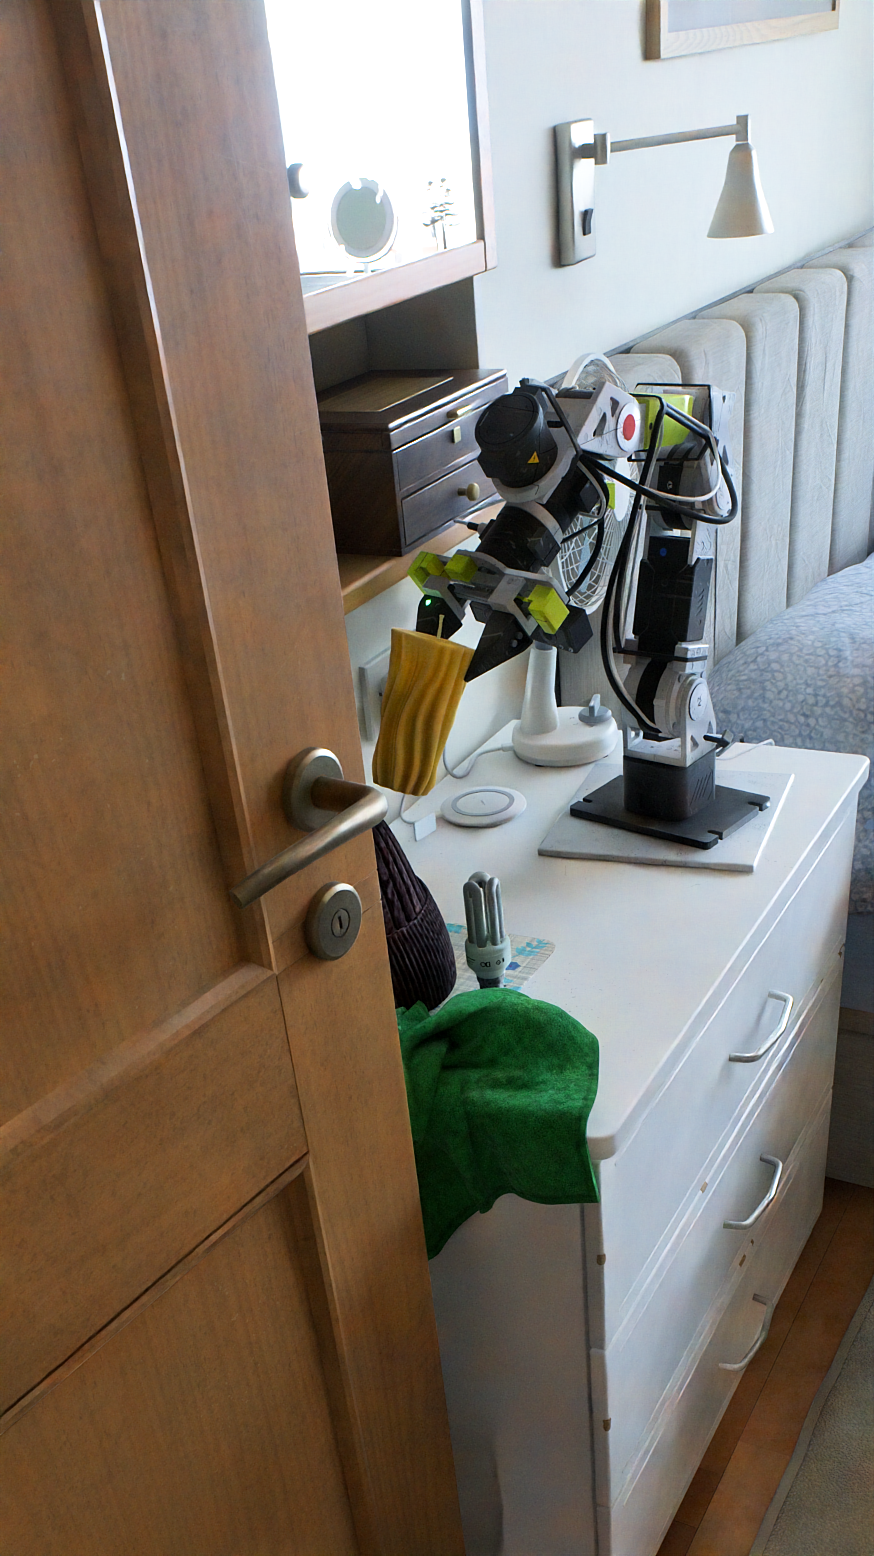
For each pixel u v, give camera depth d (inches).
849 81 99.69
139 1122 33.60
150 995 33.12
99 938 31.32
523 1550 60.73
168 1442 38.57
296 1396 43.13
